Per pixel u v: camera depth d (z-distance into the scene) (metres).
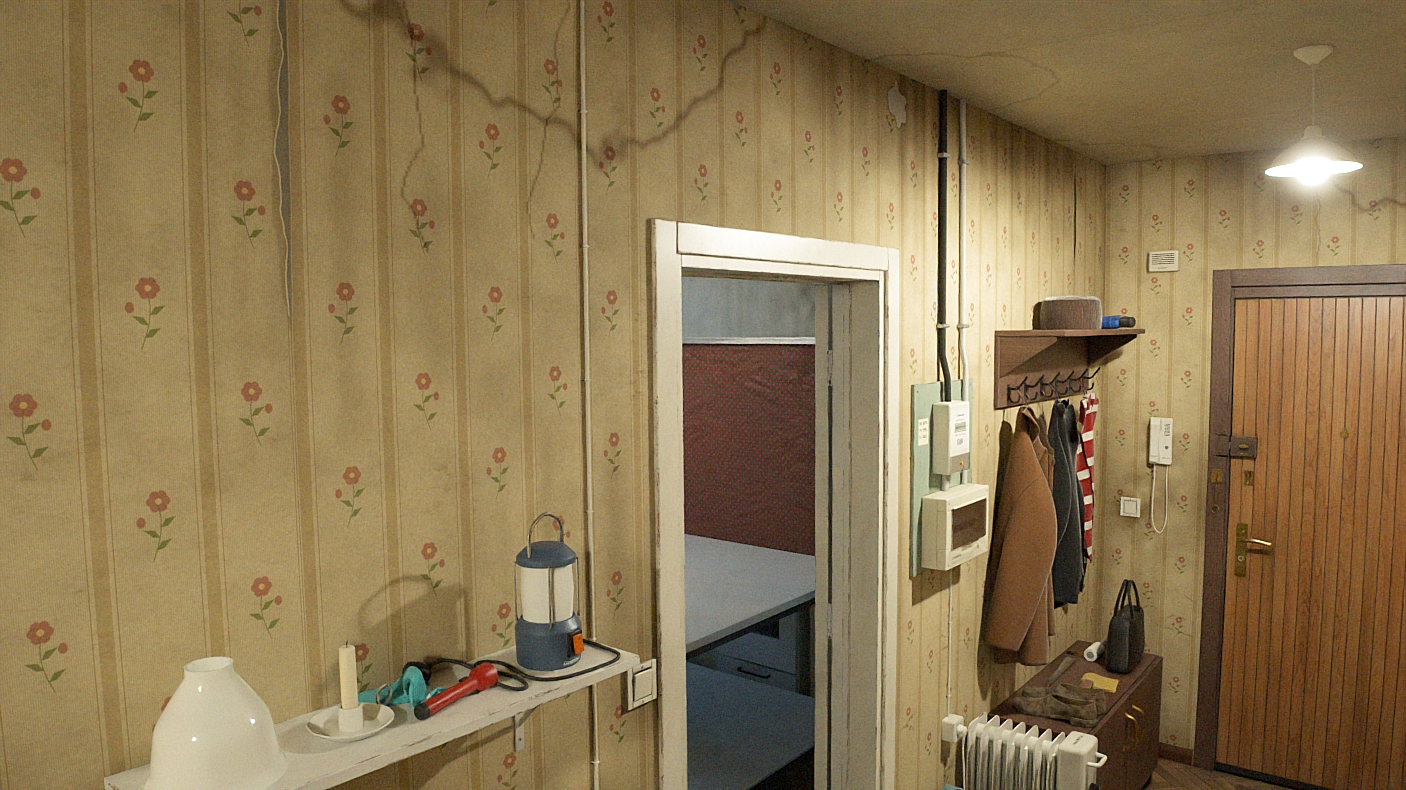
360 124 1.310
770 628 5.050
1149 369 3.895
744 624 3.243
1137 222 3.889
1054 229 3.480
